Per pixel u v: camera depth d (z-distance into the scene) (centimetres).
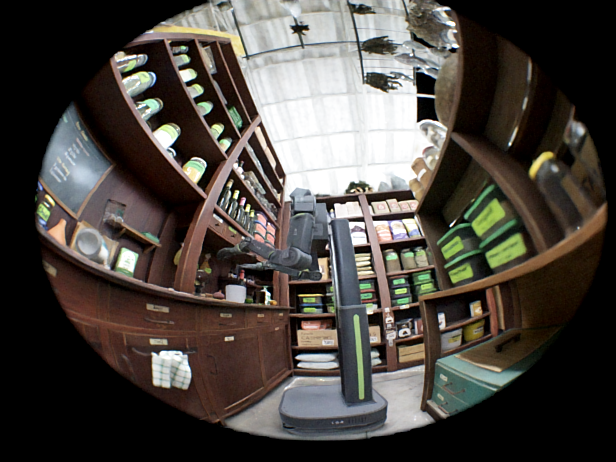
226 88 107.0
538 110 12.9
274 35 179.1
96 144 31.0
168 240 77.6
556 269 28.4
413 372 77.6
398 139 424.9
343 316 62.7
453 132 34.3
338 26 169.2
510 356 14.7
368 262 170.2
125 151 46.3
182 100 61.7
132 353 13.2
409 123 386.3
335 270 81.3
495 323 92.7
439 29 29.6
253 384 50.2
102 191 40.1
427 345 49.9
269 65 272.5
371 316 155.8
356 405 28.2
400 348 107.2
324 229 87.9
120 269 37.7
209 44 59.2
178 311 41.1
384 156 473.3
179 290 52.9
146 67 31.0
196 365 31.3
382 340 121.1
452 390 17.6
